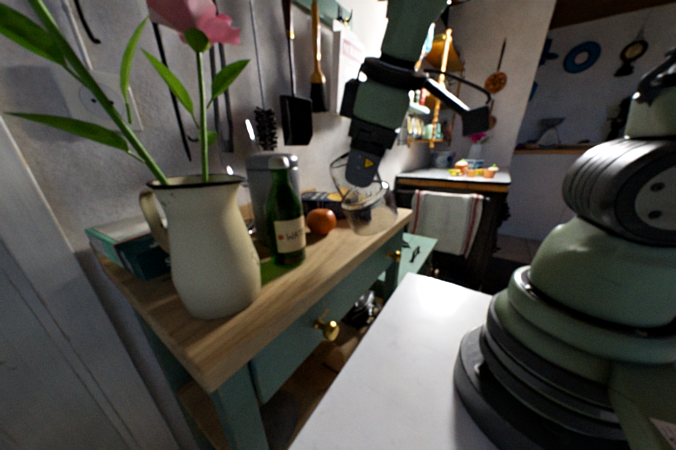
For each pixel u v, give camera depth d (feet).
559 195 6.758
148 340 1.477
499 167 5.990
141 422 1.623
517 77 5.452
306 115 2.183
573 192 0.657
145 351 1.585
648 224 0.513
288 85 2.107
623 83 6.570
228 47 1.612
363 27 2.871
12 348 1.165
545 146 7.499
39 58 0.990
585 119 7.209
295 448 0.800
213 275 0.734
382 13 3.161
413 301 1.531
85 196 1.193
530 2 4.954
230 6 1.566
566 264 0.635
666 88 0.480
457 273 4.923
